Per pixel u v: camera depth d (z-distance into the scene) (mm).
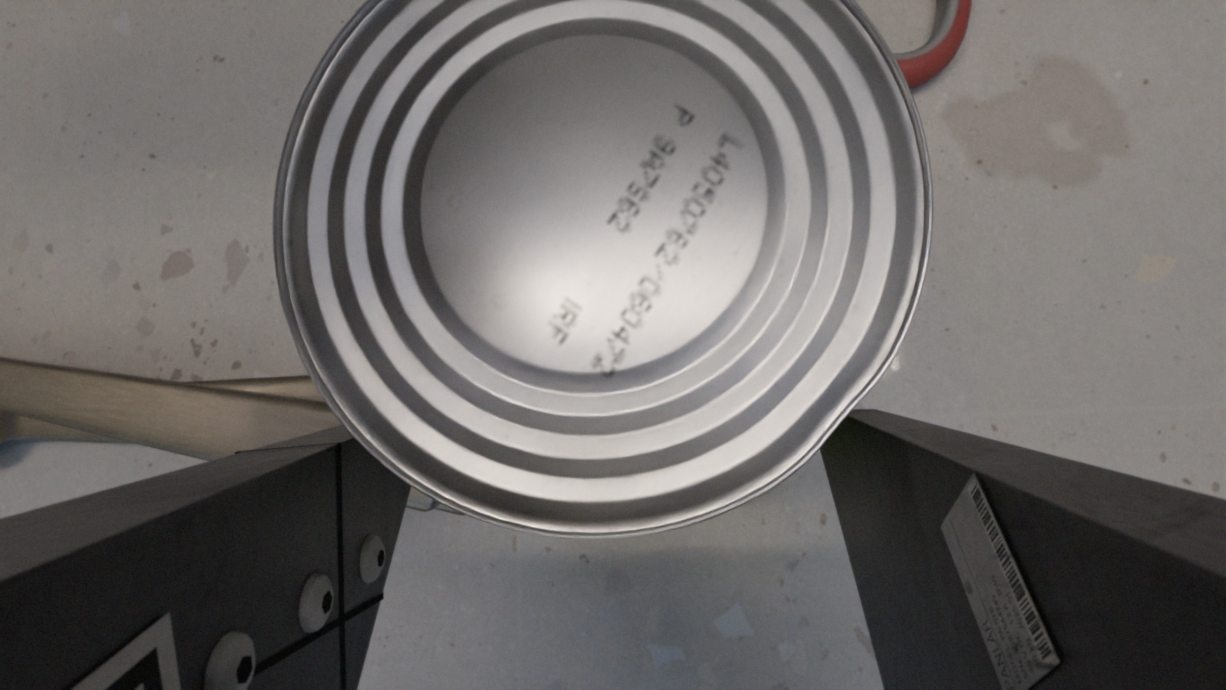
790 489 166
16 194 196
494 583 170
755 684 161
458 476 72
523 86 77
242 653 54
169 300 187
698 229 73
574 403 72
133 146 194
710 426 70
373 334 75
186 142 193
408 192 77
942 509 62
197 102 194
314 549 70
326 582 70
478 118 77
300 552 67
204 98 194
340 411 74
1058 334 165
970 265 169
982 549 55
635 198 74
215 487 56
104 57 199
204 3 198
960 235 170
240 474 61
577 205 74
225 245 187
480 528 172
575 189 75
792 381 70
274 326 183
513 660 167
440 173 76
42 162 196
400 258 76
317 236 77
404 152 77
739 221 73
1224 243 164
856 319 71
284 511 64
